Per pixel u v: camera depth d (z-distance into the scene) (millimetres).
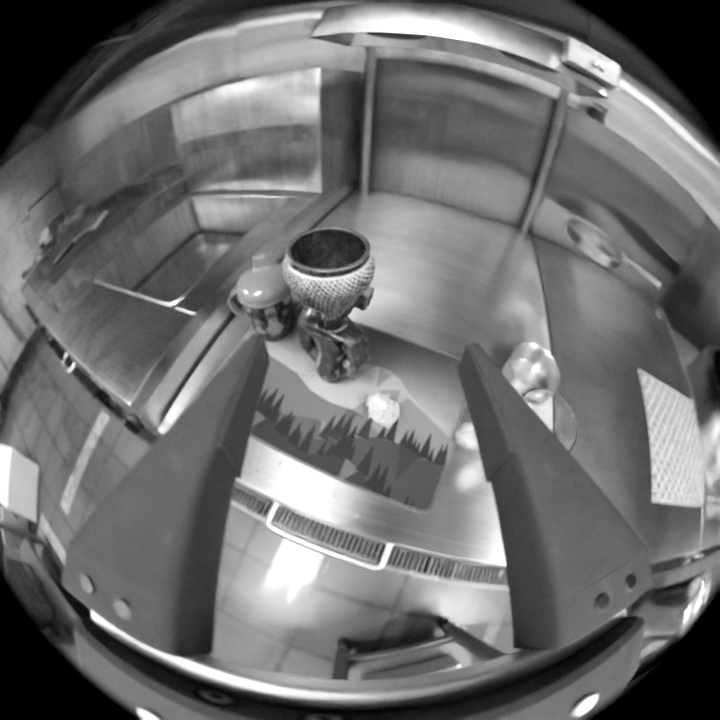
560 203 595
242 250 466
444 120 546
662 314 594
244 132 479
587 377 422
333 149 564
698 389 396
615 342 481
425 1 250
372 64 429
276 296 355
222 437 60
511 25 118
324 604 786
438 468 332
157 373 327
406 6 141
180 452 54
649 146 314
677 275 494
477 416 82
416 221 678
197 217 715
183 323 363
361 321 467
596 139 382
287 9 313
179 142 534
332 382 381
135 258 563
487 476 71
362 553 1008
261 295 346
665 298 583
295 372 402
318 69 345
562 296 550
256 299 347
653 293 606
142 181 747
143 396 308
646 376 426
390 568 898
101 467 963
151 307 383
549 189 580
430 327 466
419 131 596
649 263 547
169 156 813
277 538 927
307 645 671
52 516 691
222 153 560
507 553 54
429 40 251
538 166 543
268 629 695
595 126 352
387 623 746
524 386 362
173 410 360
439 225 675
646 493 285
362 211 698
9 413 935
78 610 404
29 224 880
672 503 254
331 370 365
